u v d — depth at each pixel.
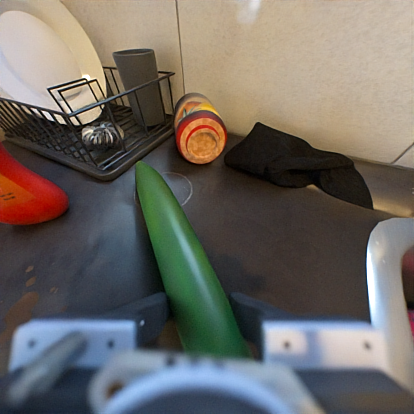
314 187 0.227
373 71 0.196
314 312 0.134
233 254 0.169
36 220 0.188
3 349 0.126
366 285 0.146
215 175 0.252
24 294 0.151
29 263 0.171
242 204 0.212
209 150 0.245
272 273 0.155
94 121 0.358
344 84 0.215
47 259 0.173
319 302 0.138
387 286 0.143
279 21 0.203
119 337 0.055
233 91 0.282
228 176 0.250
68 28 0.285
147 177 0.189
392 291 0.140
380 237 0.173
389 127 0.224
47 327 0.056
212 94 0.302
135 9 0.264
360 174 0.238
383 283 0.145
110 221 0.202
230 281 0.152
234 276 0.155
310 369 0.053
